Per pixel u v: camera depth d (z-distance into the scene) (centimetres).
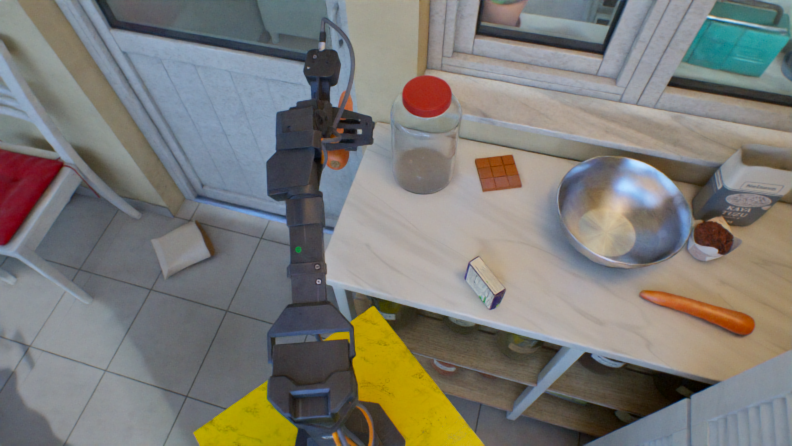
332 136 68.9
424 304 102.4
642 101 111.8
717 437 74.2
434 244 109.1
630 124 110.1
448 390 164.6
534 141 118.4
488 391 164.0
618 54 106.8
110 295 200.6
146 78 164.0
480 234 110.0
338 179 181.9
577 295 102.0
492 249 108.0
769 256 104.8
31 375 185.4
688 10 92.4
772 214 109.8
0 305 200.2
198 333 191.2
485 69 116.8
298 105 70.3
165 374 183.8
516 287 103.4
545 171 117.8
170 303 197.9
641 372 132.7
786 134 107.1
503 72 116.1
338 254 108.8
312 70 72.7
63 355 188.9
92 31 146.8
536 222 111.0
